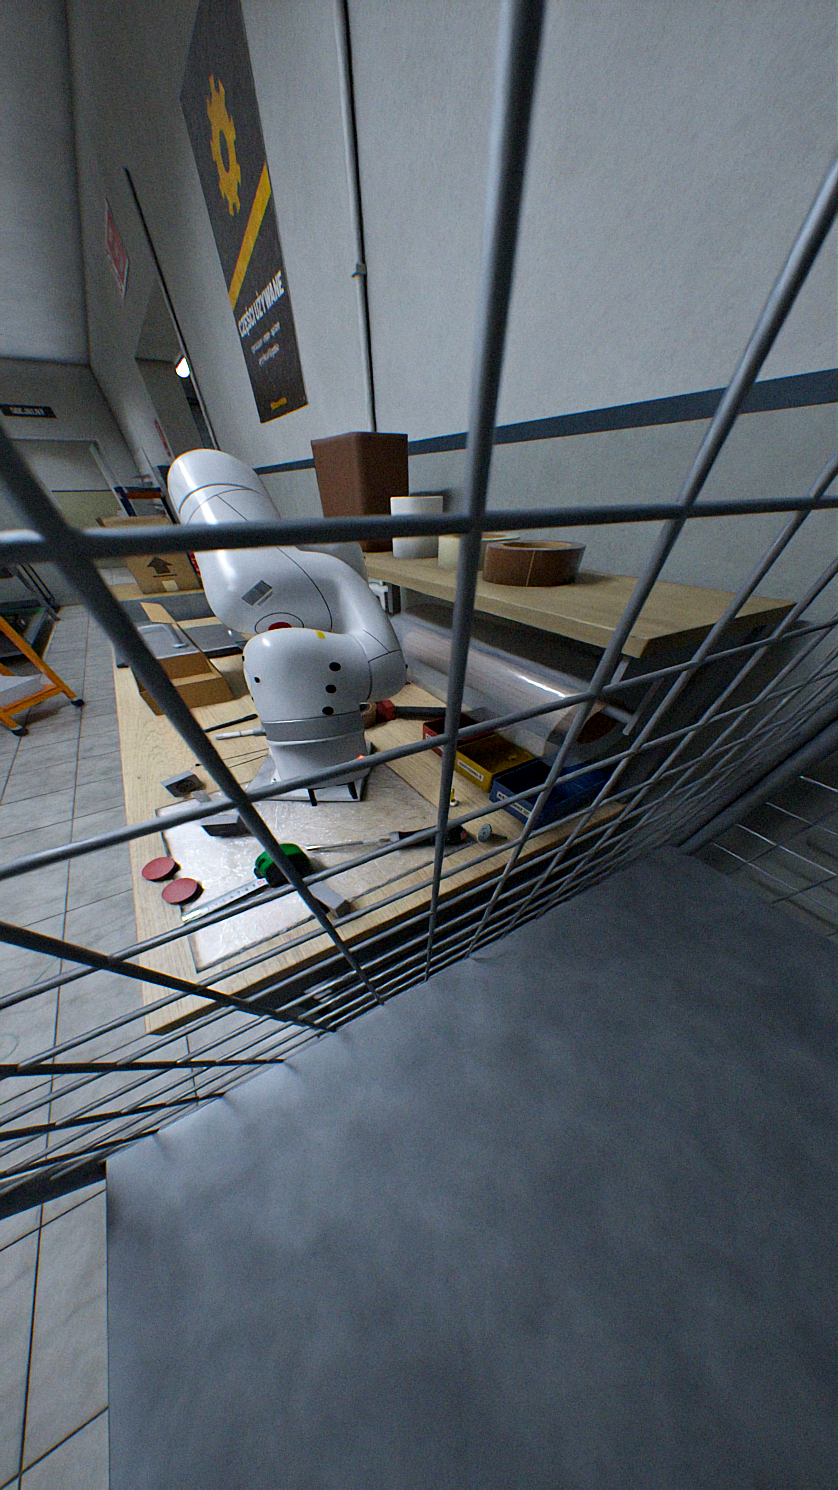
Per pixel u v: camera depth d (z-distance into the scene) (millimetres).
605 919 477
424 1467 211
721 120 294
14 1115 152
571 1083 346
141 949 105
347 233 618
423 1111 332
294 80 569
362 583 305
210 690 950
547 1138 317
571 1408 224
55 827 1671
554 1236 276
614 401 432
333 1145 316
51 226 1811
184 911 495
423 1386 230
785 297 57
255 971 432
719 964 430
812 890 504
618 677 333
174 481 293
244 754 787
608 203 364
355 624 296
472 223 465
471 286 500
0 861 1520
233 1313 252
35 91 1206
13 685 2280
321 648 264
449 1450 215
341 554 407
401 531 56
